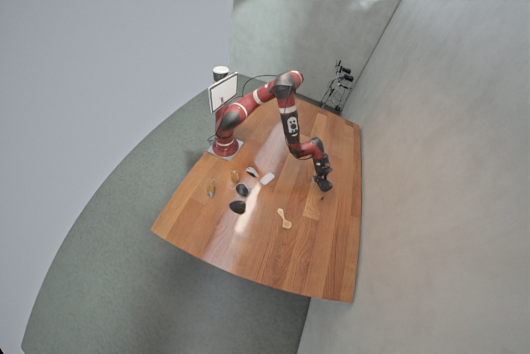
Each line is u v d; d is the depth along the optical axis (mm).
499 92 343
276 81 653
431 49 842
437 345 255
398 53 1420
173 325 826
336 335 739
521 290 132
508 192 278
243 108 891
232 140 1068
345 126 1811
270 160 1207
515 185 258
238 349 886
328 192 1188
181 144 1954
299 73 749
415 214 690
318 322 1003
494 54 344
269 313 1177
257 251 811
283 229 931
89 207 1009
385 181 1073
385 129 1321
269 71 3355
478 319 199
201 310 1009
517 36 208
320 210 1080
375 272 775
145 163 1610
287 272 787
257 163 1156
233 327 1006
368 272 830
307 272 814
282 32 2610
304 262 845
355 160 1500
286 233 921
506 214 266
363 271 878
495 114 365
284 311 1222
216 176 998
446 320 290
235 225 859
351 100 3000
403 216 770
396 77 1356
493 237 285
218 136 949
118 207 1195
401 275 597
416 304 438
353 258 931
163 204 1444
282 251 851
